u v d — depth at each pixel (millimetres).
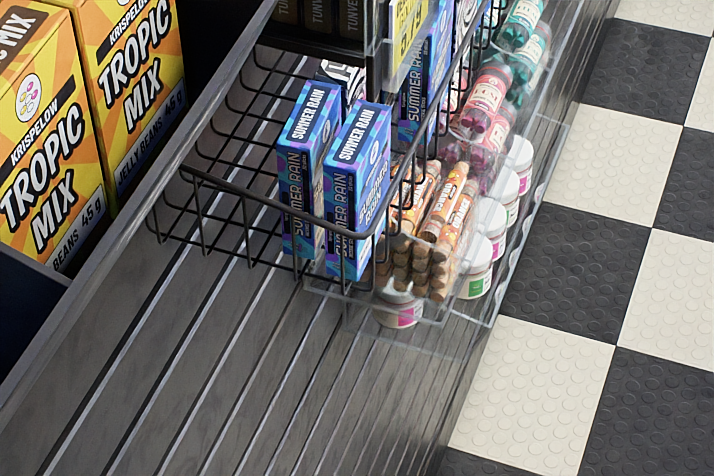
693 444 2218
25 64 374
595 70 2867
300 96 756
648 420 2250
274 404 1188
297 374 1236
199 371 978
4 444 716
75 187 421
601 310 2413
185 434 984
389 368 1628
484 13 878
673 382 2303
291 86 1015
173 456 971
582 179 2642
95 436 828
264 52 942
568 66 2502
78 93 408
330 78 768
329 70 772
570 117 2696
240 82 898
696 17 2984
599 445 2217
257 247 1033
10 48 378
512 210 1426
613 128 2742
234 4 464
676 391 2290
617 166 2666
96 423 824
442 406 2090
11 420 717
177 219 814
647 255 2503
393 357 1635
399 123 850
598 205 2593
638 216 2572
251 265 782
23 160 386
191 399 977
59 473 792
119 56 425
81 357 779
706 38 2934
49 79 388
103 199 442
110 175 439
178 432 980
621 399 2280
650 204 2593
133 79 438
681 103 2791
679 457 2201
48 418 759
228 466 1104
